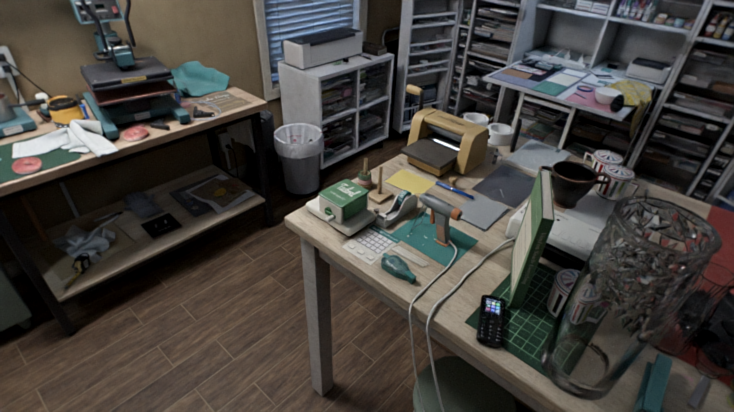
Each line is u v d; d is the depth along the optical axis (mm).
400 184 1334
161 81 1842
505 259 1073
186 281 2155
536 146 1569
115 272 1891
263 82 2752
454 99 3555
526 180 1391
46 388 1664
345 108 2939
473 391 1250
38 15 1769
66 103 1634
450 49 3312
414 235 1131
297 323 1975
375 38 3392
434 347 1903
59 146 1606
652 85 2677
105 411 1602
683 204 1319
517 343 863
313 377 1656
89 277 1856
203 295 2085
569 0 2991
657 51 2886
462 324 900
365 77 3173
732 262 1102
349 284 2191
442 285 989
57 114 1638
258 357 1820
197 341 1870
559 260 1049
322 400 1677
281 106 2965
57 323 1913
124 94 1707
